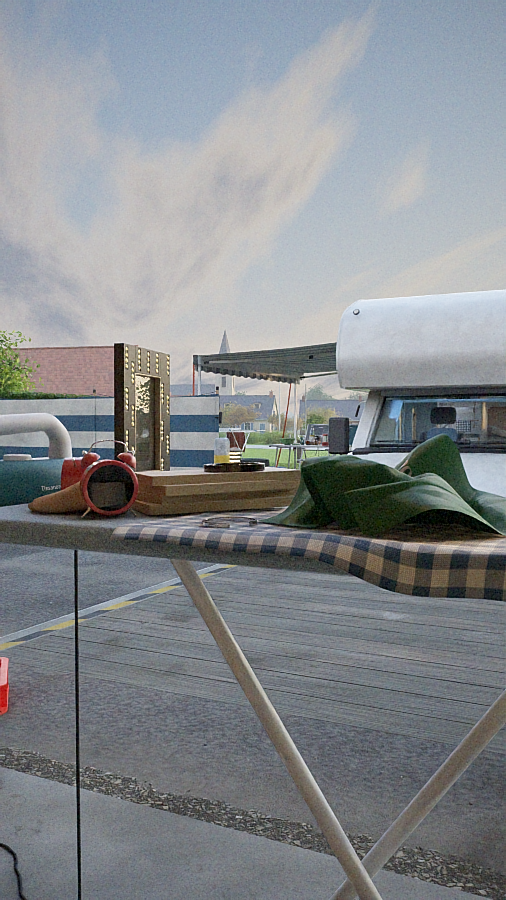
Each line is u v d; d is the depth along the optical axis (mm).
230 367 10033
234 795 2029
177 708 2654
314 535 713
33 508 941
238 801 1997
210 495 932
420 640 3514
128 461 885
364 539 689
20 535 863
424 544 672
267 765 2210
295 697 2767
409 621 3854
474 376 6160
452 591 630
